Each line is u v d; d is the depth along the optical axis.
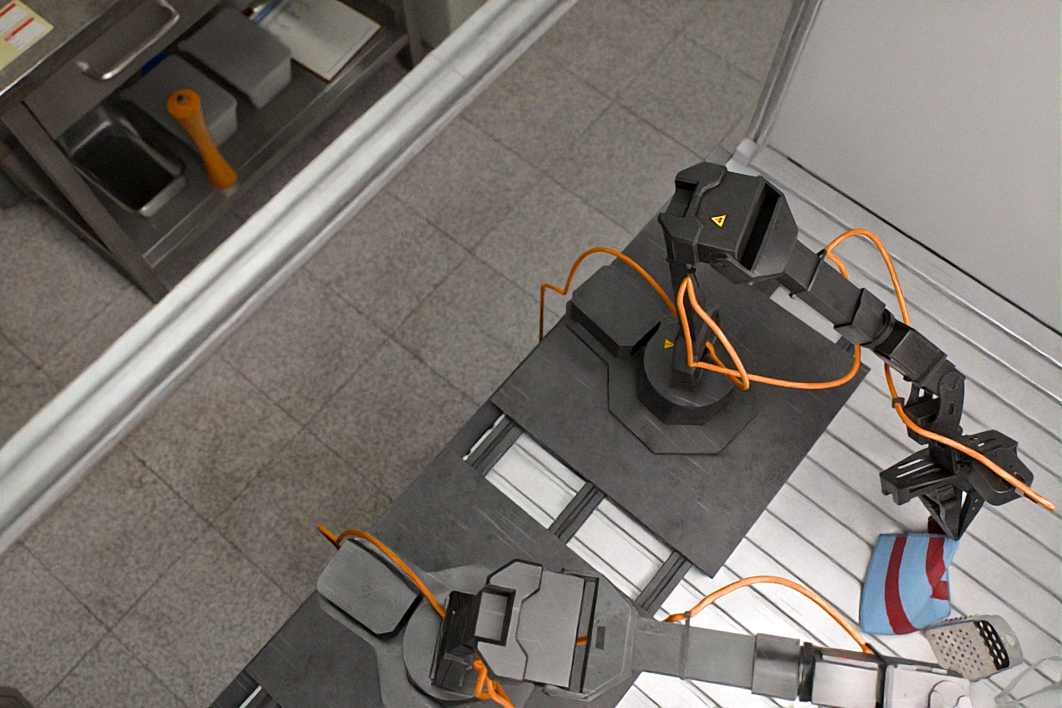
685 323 1.019
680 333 1.132
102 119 2.312
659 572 1.222
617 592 0.781
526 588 0.779
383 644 1.177
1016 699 1.187
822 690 0.697
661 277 1.378
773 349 1.333
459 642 0.879
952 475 1.020
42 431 0.502
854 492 1.300
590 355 1.332
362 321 2.338
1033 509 1.280
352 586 1.160
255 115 2.334
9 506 0.487
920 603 1.161
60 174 1.778
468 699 1.096
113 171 2.275
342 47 2.407
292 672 1.174
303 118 2.330
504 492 1.296
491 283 2.375
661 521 1.242
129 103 2.352
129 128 2.271
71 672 2.029
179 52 2.411
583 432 1.289
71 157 2.288
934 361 0.984
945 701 0.695
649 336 1.313
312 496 2.171
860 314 0.957
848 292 0.959
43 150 1.711
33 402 2.265
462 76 0.587
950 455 1.016
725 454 1.275
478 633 0.779
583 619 1.195
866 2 1.177
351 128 0.573
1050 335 1.377
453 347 2.309
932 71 1.187
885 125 1.308
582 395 1.310
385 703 1.151
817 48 1.288
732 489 1.257
